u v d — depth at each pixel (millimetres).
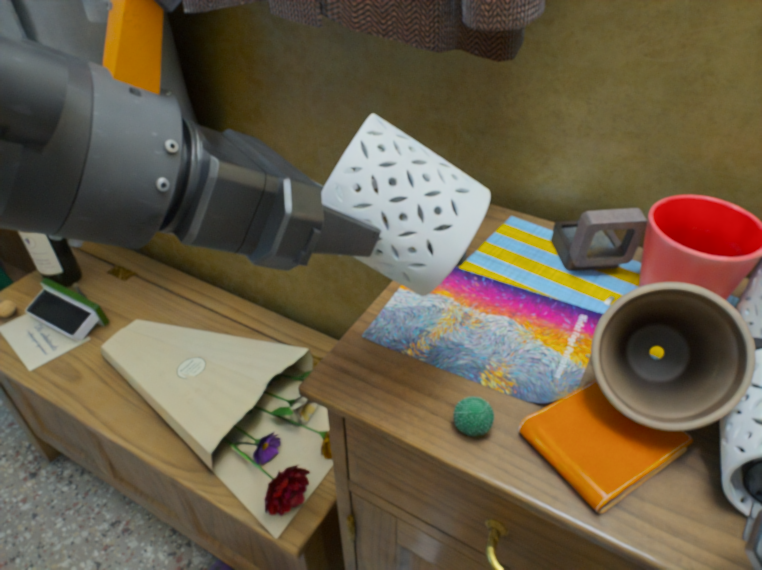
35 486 1432
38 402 1252
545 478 478
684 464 486
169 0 269
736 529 445
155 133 282
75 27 805
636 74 622
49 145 253
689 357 534
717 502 461
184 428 928
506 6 501
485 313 623
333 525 971
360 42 772
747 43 558
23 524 1360
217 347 1056
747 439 421
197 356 1040
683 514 454
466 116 753
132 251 1374
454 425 517
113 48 281
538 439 486
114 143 269
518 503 472
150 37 280
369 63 783
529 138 725
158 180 283
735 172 627
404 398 540
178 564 1286
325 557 971
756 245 570
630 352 551
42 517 1372
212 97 977
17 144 247
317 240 330
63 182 262
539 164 738
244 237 327
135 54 280
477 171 791
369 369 567
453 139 782
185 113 895
